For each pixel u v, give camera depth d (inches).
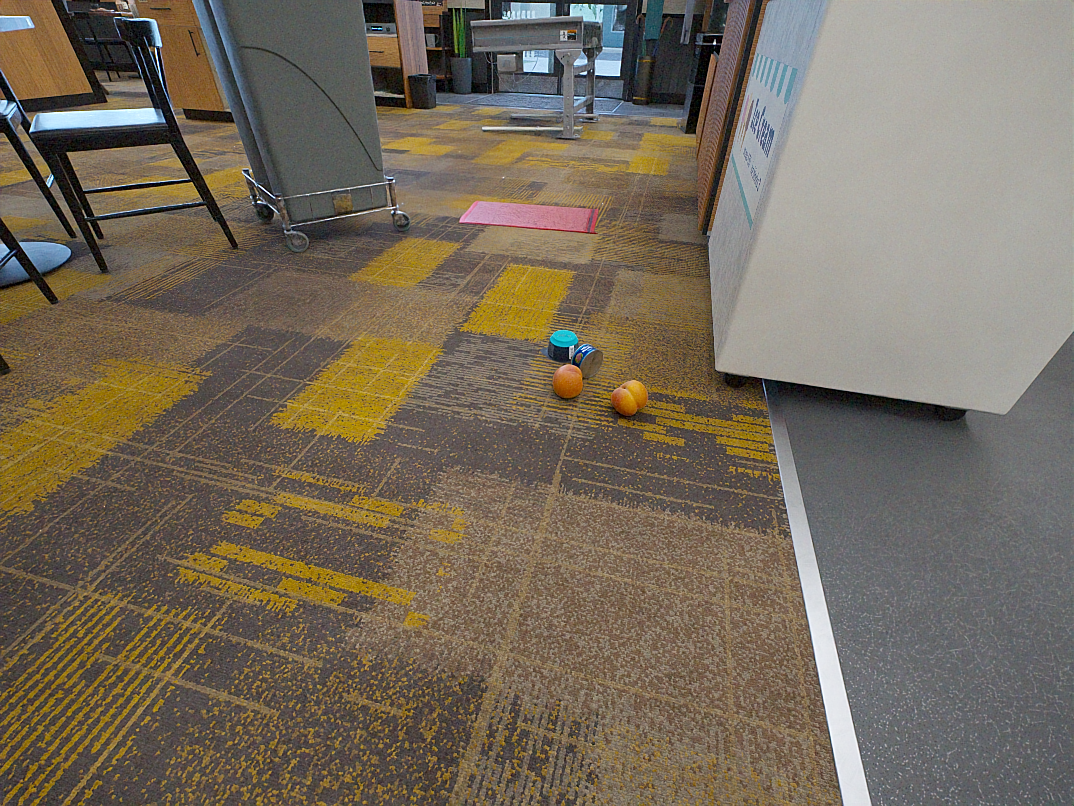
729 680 28.72
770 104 44.63
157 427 44.95
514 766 25.13
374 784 24.39
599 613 31.79
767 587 33.58
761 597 32.98
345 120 73.57
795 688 28.46
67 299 64.31
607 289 70.94
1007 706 27.98
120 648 29.29
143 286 67.91
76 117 67.70
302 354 55.27
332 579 33.23
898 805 24.26
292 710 26.90
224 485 39.62
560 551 35.46
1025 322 39.44
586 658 29.51
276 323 60.68
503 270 75.44
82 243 79.83
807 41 34.60
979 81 31.65
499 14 243.79
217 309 63.17
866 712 27.55
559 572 34.10
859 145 35.20
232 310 63.06
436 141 154.71
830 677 28.92
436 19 238.89
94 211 92.65
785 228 39.66
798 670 29.27
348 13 67.07
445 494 39.45
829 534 37.27
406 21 196.42
